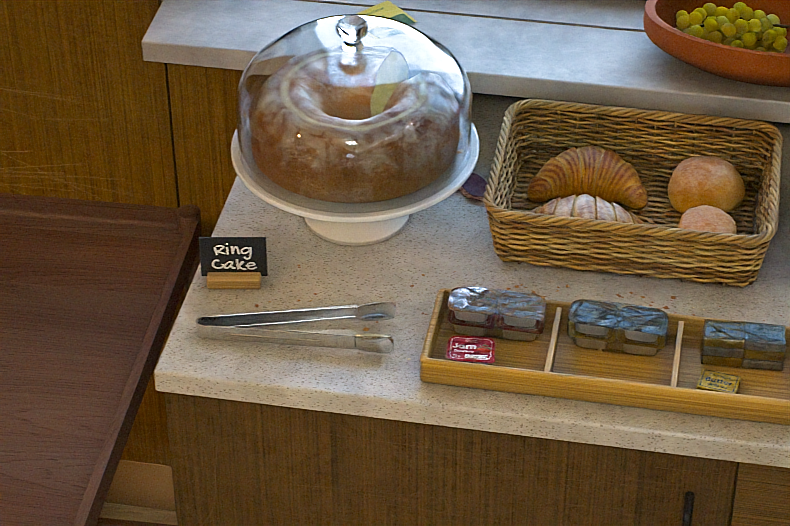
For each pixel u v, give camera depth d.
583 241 2.255
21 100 2.746
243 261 2.273
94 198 2.828
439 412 2.129
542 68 2.447
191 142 2.736
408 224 2.370
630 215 2.322
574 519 2.204
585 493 2.177
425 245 2.338
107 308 2.473
